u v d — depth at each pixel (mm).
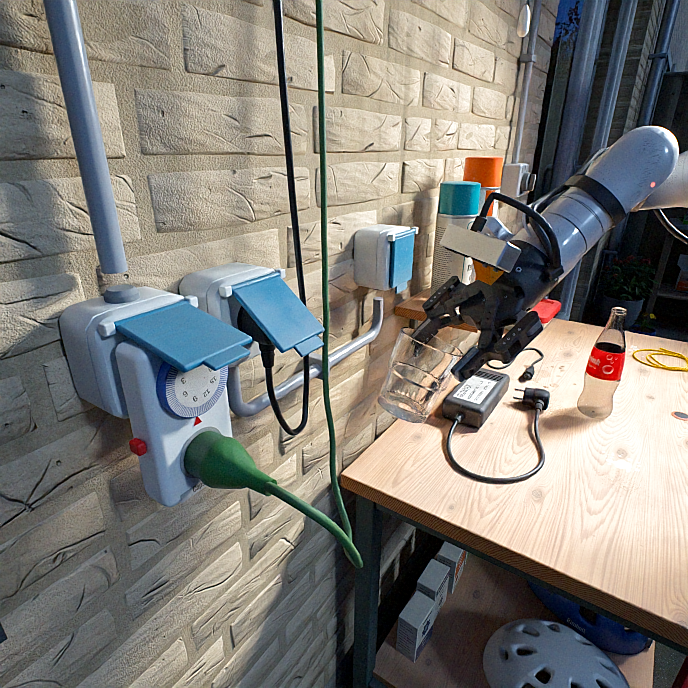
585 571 549
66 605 393
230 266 440
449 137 820
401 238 627
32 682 386
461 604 1054
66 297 335
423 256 850
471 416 814
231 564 574
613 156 509
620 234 3748
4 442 324
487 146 988
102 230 320
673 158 499
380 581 1067
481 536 599
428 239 847
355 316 689
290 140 414
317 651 859
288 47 460
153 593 478
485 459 745
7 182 292
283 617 723
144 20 338
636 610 509
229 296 396
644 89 3504
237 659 640
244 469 326
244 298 388
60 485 365
